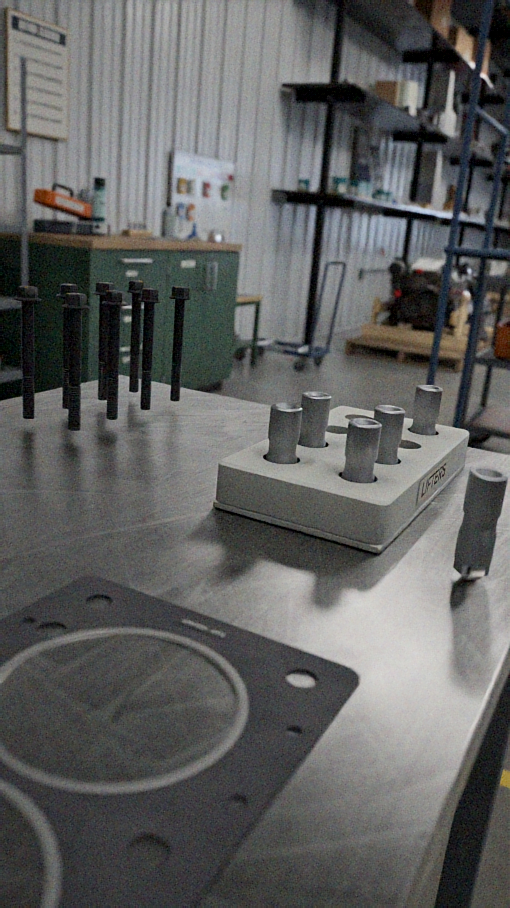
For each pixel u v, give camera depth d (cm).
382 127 739.3
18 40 344.4
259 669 32.5
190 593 38.8
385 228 838.6
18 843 22.7
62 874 21.6
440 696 31.9
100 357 72.0
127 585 39.1
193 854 22.7
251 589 39.8
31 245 345.4
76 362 60.7
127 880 21.6
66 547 42.8
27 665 31.6
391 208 722.0
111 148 419.6
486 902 122.2
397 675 33.2
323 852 23.4
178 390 75.0
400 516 47.9
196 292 412.6
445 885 78.4
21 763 25.8
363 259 803.3
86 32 384.7
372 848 23.7
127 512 48.5
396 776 27.0
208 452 62.3
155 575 40.4
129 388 77.5
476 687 32.8
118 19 403.0
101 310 70.6
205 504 51.0
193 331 418.5
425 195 804.2
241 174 547.2
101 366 72.2
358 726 29.5
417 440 58.5
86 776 25.7
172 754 27.1
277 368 558.4
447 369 606.2
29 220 379.0
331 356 630.7
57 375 356.2
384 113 650.8
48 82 365.7
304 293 688.0
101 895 21.1
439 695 32.0
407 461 52.9
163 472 56.6
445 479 57.9
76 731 27.9
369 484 47.4
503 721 71.0
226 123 515.5
